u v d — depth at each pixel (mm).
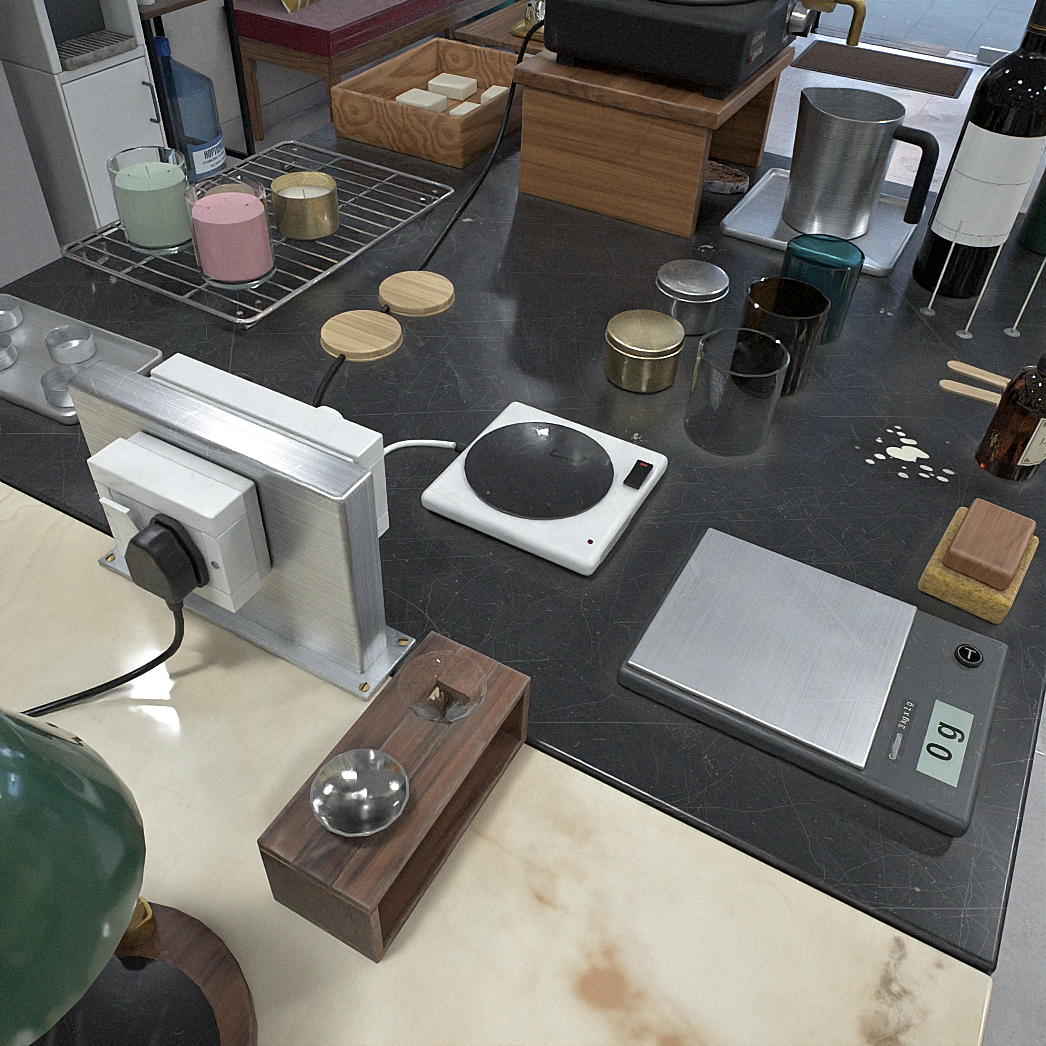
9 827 249
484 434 736
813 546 689
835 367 864
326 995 449
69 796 272
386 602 632
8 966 247
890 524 710
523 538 656
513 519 666
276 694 574
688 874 501
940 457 772
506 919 479
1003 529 651
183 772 533
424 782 467
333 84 3172
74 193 2598
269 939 467
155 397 539
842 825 526
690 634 591
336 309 902
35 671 580
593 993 455
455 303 919
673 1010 451
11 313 839
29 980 251
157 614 617
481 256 991
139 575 511
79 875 265
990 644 601
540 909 484
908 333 912
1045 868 1503
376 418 780
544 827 517
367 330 858
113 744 544
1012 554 633
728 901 491
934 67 4427
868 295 964
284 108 3632
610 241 1027
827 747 534
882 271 984
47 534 666
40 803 260
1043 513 726
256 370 823
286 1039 435
